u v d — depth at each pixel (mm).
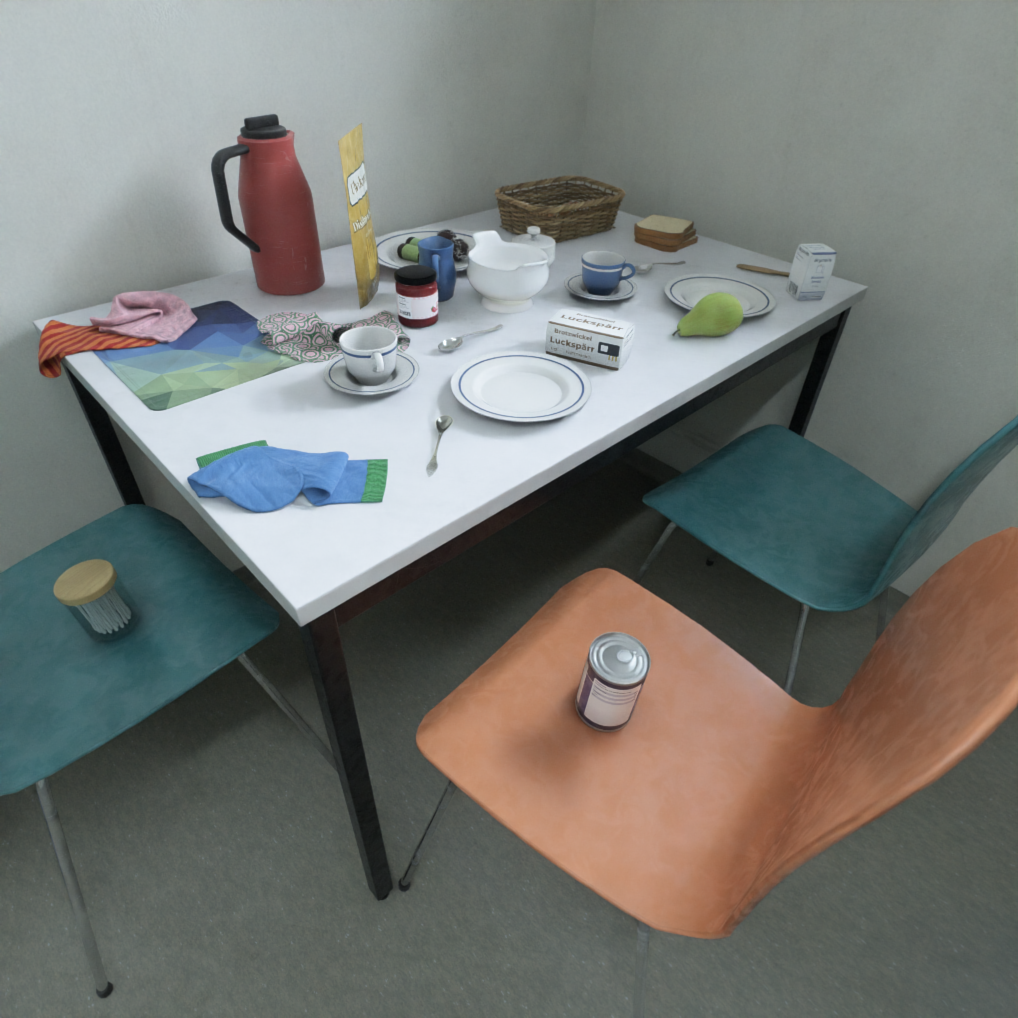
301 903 1088
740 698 896
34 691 875
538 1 1409
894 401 1413
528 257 1149
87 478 1233
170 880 1109
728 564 1732
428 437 823
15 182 959
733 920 597
